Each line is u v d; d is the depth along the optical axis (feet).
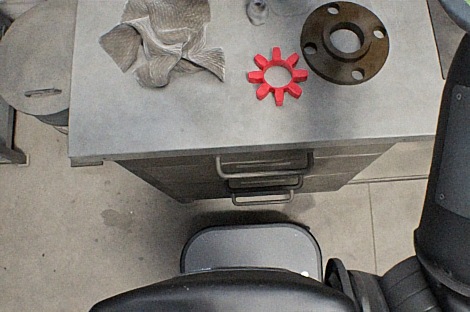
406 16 2.075
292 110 1.996
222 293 0.821
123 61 2.045
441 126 0.823
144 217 4.880
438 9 2.066
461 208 0.775
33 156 5.055
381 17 2.076
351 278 1.016
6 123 4.927
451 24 2.048
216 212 4.870
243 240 4.010
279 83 2.022
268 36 2.069
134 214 4.890
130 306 0.820
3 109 4.963
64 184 4.978
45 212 4.920
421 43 2.045
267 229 4.023
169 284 0.838
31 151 5.067
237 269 1.261
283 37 2.066
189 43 2.009
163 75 1.931
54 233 4.871
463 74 0.742
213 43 2.070
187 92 2.026
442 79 2.007
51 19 3.739
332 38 2.059
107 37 1.996
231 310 0.814
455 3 0.717
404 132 1.962
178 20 2.066
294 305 0.812
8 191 4.981
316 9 2.041
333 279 1.009
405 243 4.742
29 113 3.617
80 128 2.009
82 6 2.137
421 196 4.836
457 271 0.800
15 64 3.666
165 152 2.004
